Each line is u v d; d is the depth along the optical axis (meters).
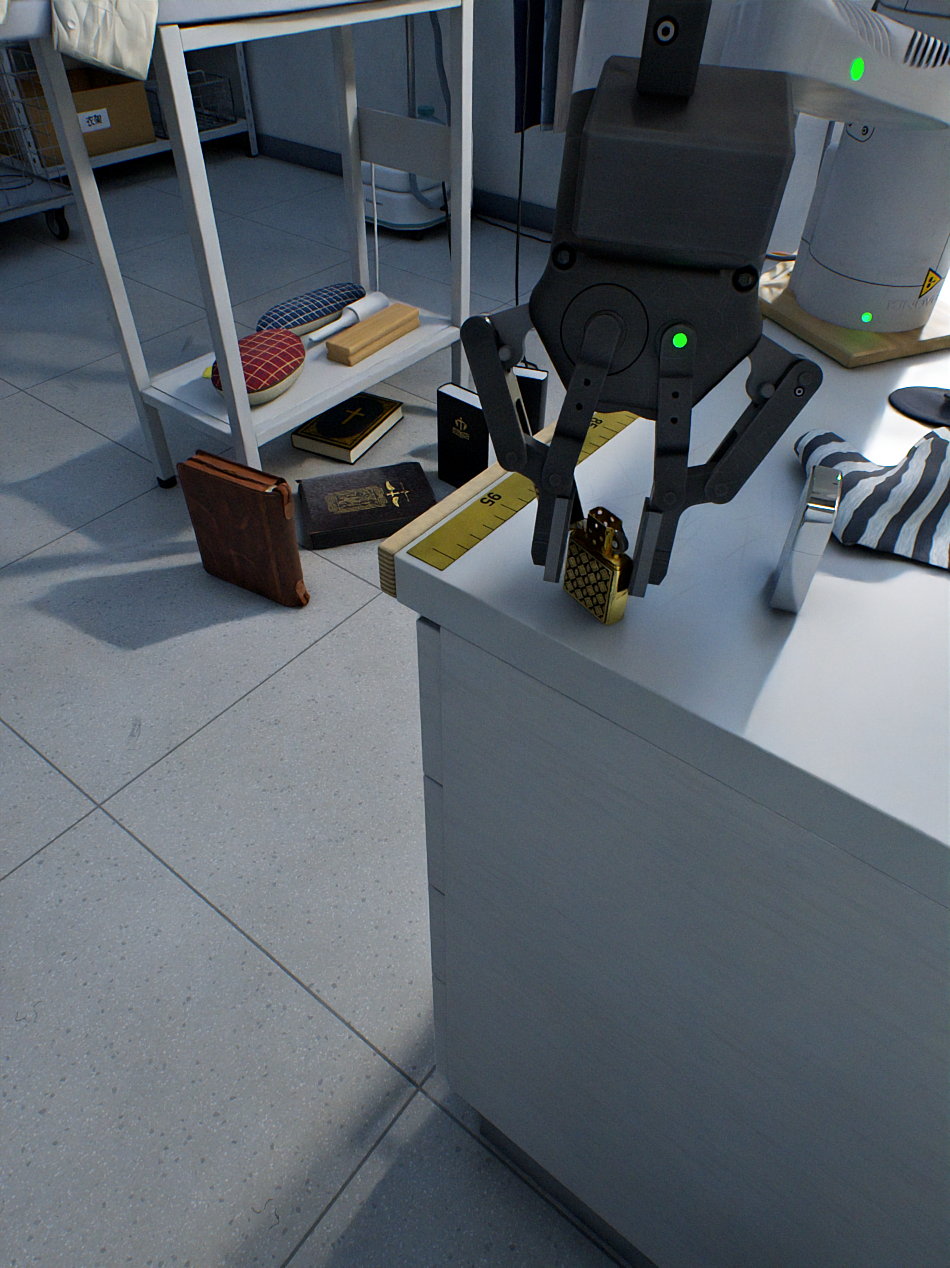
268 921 1.062
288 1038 0.960
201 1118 0.899
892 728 0.323
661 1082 0.531
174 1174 0.861
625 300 0.295
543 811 0.438
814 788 0.309
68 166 1.337
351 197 1.816
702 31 0.164
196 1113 0.902
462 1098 0.917
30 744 1.261
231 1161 0.870
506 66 2.707
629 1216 0.720
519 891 0.508
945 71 0.234
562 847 0.447
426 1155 0.877
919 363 0.552
